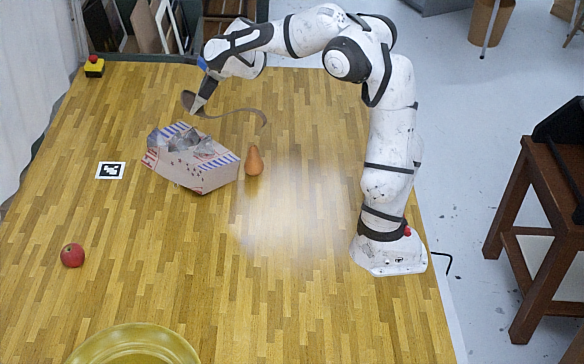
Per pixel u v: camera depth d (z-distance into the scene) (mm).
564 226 1988
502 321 2458
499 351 2352
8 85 1928
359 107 2376
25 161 2104
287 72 2581
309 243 1826
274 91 2468
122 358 1454
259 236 1849
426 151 3306
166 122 2308
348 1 4755
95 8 2965
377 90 1407
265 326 1600
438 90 3771
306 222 1894
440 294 1681
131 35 3456
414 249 1711
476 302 2531
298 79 2537
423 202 1964
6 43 1938
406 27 4415
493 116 3554
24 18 2034
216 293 1684
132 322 1612
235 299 1668
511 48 4168
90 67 2526
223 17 3973
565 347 2363
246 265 1761
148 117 2334
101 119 2326
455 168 3195
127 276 1733
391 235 1669
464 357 1529
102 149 2183
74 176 2070
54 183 2043
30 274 1741
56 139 2230
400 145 1474
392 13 4590
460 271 2659
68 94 2461
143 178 2060
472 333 2415
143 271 1747
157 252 1802
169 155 2022
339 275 1731
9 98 1945
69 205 1960
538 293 2176
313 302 1659
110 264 1768
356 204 1955
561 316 2276
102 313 1635
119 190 2014
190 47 3345
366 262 1735
